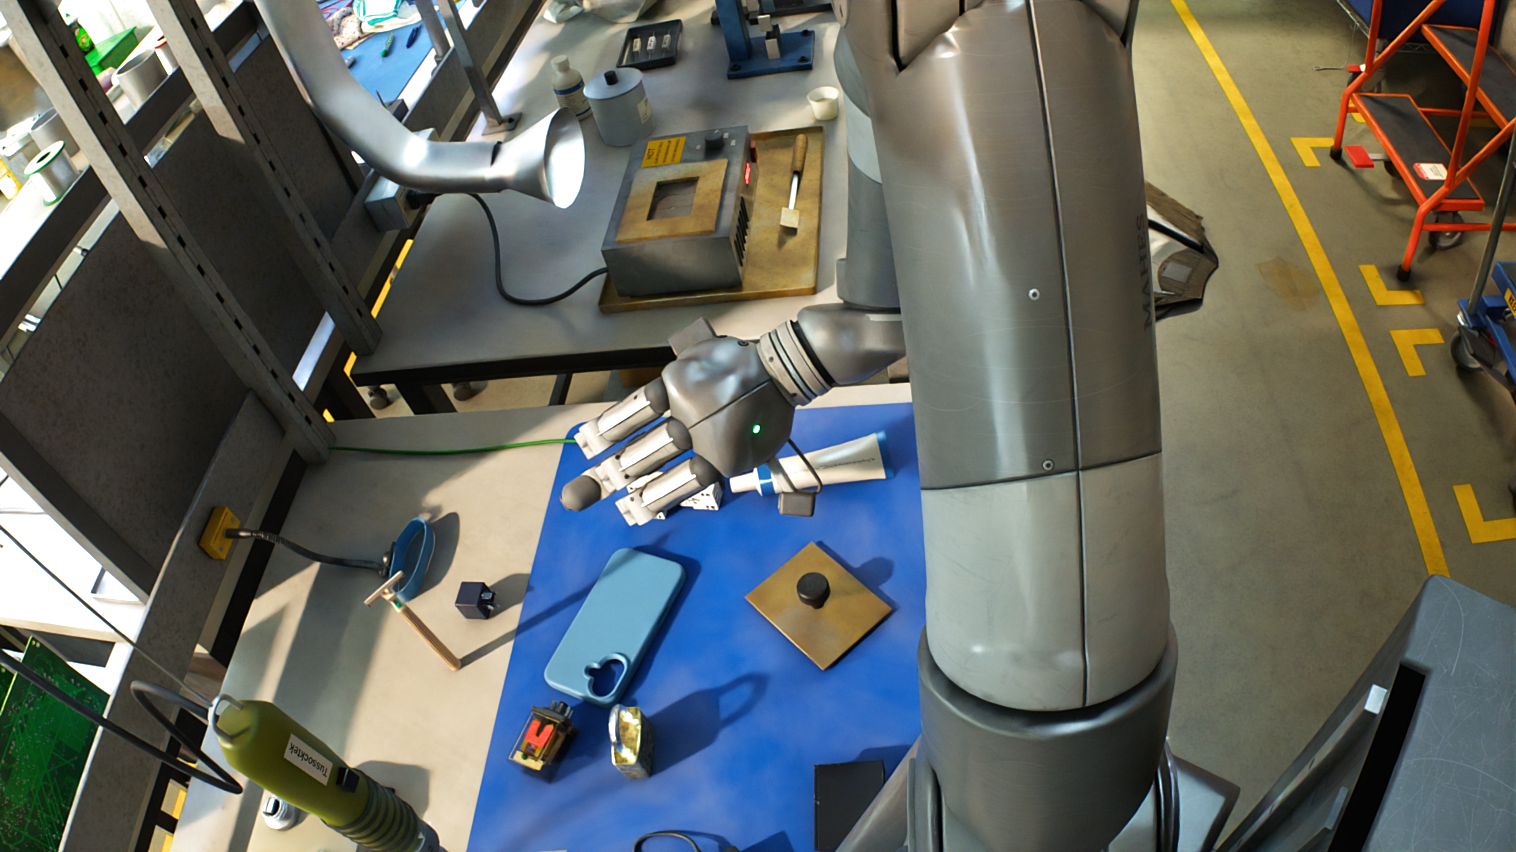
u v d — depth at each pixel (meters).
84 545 0.825
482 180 1.089
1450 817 0.223
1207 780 0.506
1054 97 0.272
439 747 0.815
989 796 0.357
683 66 1.531
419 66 1.800
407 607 0.790
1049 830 0.353
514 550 0.946
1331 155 2.384
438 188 1.105
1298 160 2.408
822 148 1.262
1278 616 1.599
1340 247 2.158
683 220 1.090
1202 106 2.653
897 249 0.326
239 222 1.080
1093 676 0.324
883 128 0.309
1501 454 1.659
